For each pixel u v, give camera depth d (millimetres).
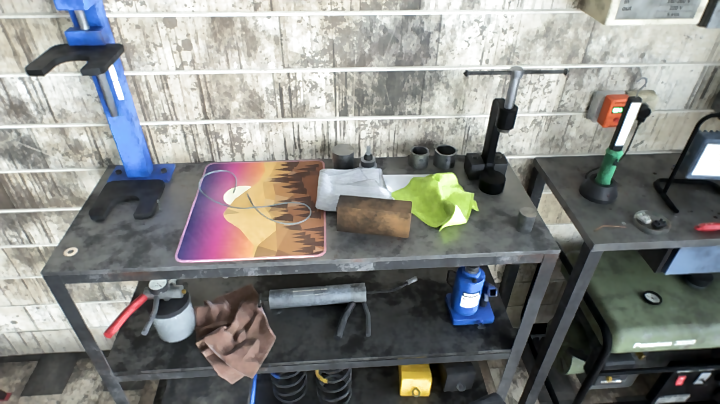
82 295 1669
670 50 1267
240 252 1046
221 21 1135
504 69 1265
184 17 1123
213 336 1273
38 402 1691
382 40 1192
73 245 1062
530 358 1863
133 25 1125
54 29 1117
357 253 1053
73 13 998
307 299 1383
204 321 1355
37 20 1102
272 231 1104
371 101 1293
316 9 1134
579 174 1371
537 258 1084
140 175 1255
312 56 1204
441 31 1189
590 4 1130
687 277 1459
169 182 1260
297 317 1384
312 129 1332
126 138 1186
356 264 1052
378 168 1327
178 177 1279
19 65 1163
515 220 1153
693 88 1343
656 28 1226
